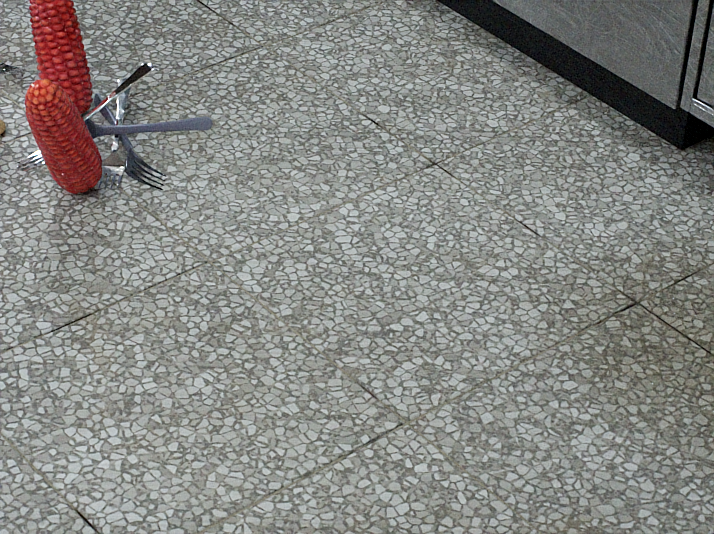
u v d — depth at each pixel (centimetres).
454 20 246.2
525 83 235.0
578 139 225.8
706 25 206.3
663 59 214.6
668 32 212.6
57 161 206.3
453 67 237.2
